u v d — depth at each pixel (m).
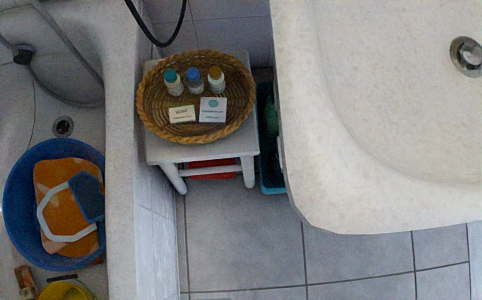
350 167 0.382
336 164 0.383
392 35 0.551
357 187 0.378
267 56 1.227
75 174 1.080
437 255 1.162
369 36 0.541
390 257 1.162
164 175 1.075
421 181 0.399
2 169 1.105
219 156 0.802
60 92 1.132
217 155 0.800
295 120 0.393
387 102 0.517
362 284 1.144
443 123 0.517
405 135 0.498
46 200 1.039
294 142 0.388
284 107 0.397
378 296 1.135
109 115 0.772
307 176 0.380
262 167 1.219
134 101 0.781
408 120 0.512
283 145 0.395
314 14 0.477
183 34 1.065
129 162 0.749
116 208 0.729
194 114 0.797
